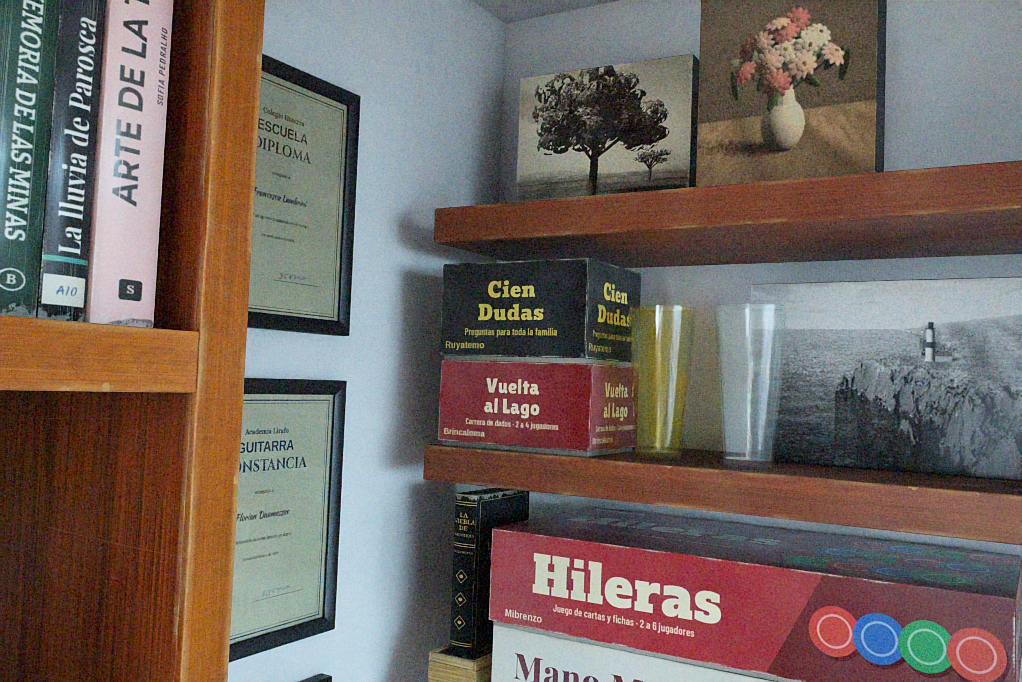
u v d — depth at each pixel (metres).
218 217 0.454
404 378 1.133
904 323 0.922
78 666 0.476
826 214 0.820
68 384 0.386
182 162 0.460
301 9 0.977
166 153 0.467
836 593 0.805
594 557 0.926
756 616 0.839
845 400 0.948
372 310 1.080
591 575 0.926
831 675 0.802
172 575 0.443
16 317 0.367
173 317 0.456
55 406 0.502
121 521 0.466
